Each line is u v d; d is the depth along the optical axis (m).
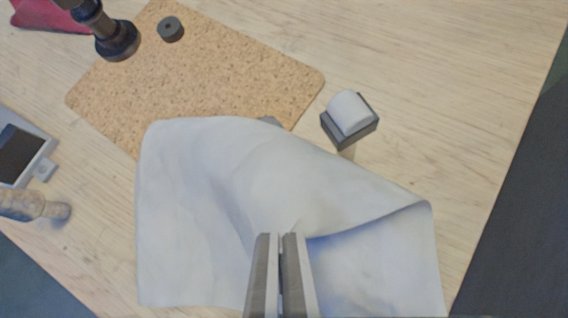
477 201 0.241
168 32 0.342
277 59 0.317
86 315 1.146
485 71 0.274
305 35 0.324
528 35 0.277
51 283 1.215
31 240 0.308
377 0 0.320
